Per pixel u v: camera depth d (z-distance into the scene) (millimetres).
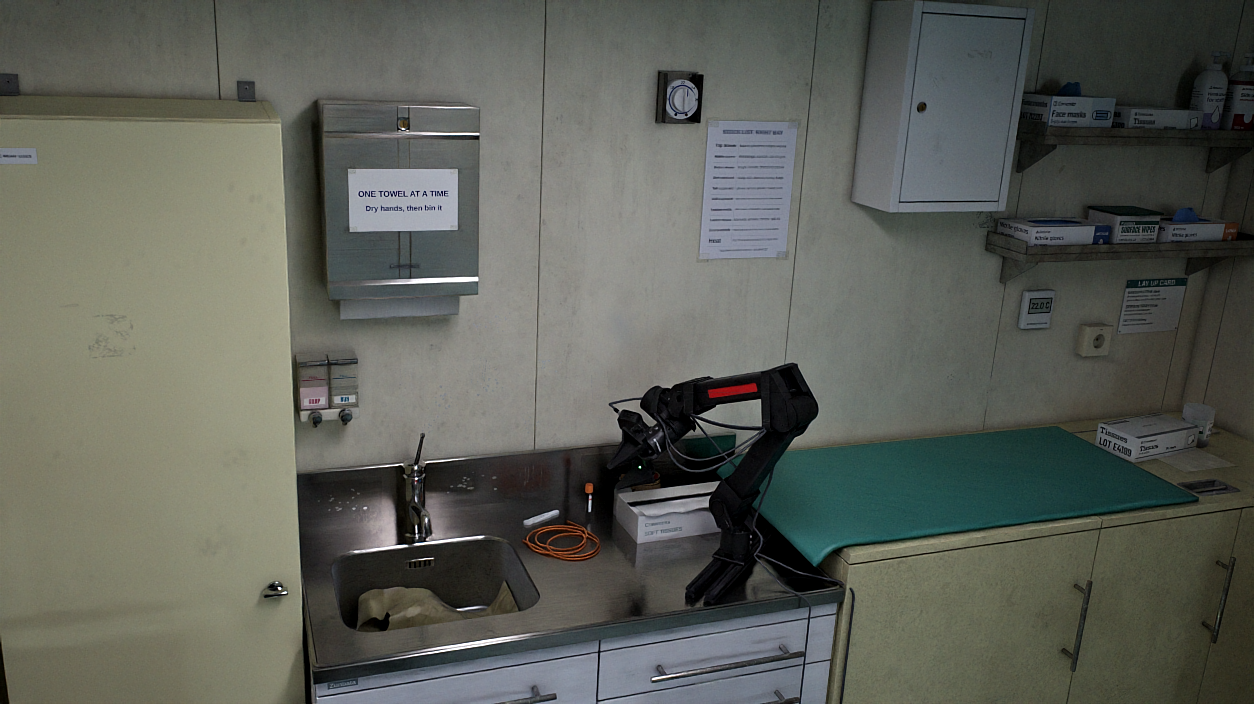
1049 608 2321
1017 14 2290
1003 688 2344
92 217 1563
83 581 1709
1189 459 2666
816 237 2461
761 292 2452
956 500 2324
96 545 1700
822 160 2409
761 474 2065
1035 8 2489
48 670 1731
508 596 2199
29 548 1666
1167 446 2667
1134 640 2450
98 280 1590
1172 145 2555
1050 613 2327
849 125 2407
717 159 2314
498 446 2333
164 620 1774
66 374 1612
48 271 1563
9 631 1692
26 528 1656
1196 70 2706
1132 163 2721
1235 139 2619
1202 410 2727
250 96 1954
